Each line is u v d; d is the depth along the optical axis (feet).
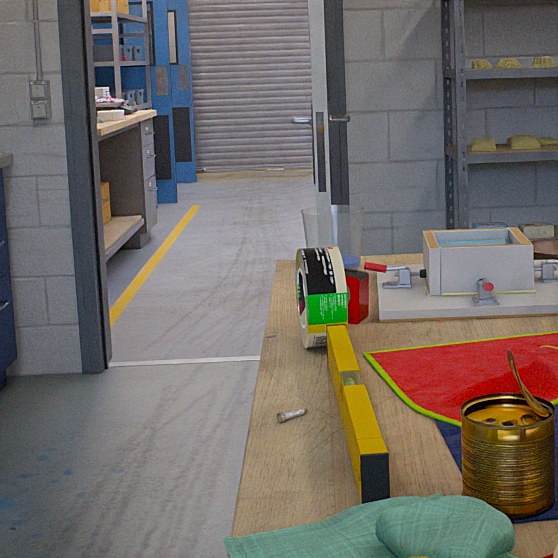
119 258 21.048
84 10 12.786
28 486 9.626
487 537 2.161
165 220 25.968
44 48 12.677
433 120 13.123
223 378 12.842
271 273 19.104
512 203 13.326
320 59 9.781
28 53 12.671
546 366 3.460
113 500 9.280
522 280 4.728
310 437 3.150
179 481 9.681
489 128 13.186
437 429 3.182
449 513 2.348
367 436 2.718
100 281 13.205
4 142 12.783
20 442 10.784
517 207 13.346
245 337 14.729
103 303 13.264
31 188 12.877
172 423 11.271
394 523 2.310
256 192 30.895
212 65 36.226
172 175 28.809
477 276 4.723
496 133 13.199
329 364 3.799
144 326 15.511
